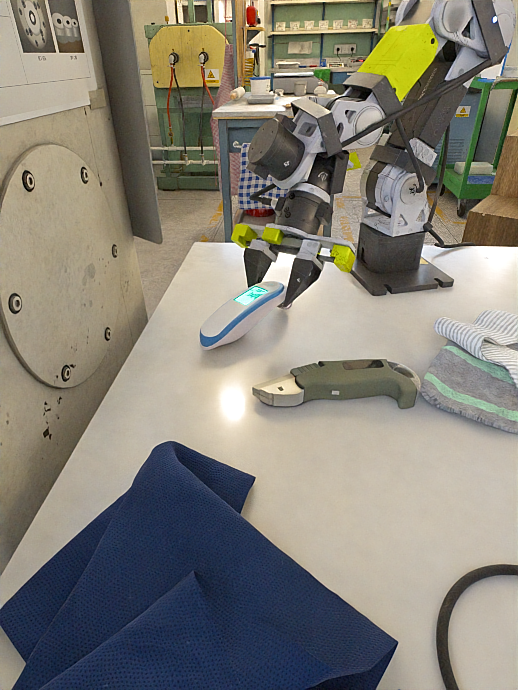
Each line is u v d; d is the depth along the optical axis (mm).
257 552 291
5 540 381
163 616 251
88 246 499
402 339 528
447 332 487
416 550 305
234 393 451
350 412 423
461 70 551
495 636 260
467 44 524
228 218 2246
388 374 434
